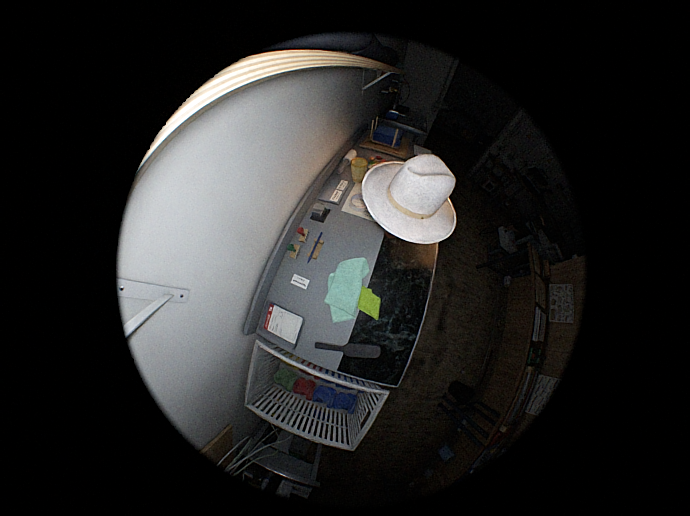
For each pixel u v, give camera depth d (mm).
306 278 478
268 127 189
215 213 187
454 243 1505
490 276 1417
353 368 409
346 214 542
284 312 440
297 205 493
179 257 131
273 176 304
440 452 594
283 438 644
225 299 280
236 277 309
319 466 720
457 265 1436
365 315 453
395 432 939
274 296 460
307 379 620
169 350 100
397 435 923
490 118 1239
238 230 269
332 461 772
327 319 448
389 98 866
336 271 458
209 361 218
